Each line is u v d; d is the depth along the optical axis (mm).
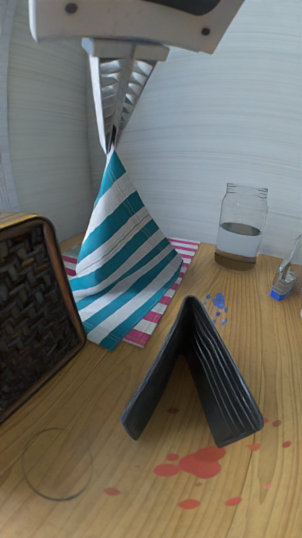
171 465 92
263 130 313
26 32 172
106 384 159
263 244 437
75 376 164
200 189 450
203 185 441
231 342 202
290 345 185
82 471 83
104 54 67
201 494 68
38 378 145
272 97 263
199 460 94
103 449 102
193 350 152
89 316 237
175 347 144
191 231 516
